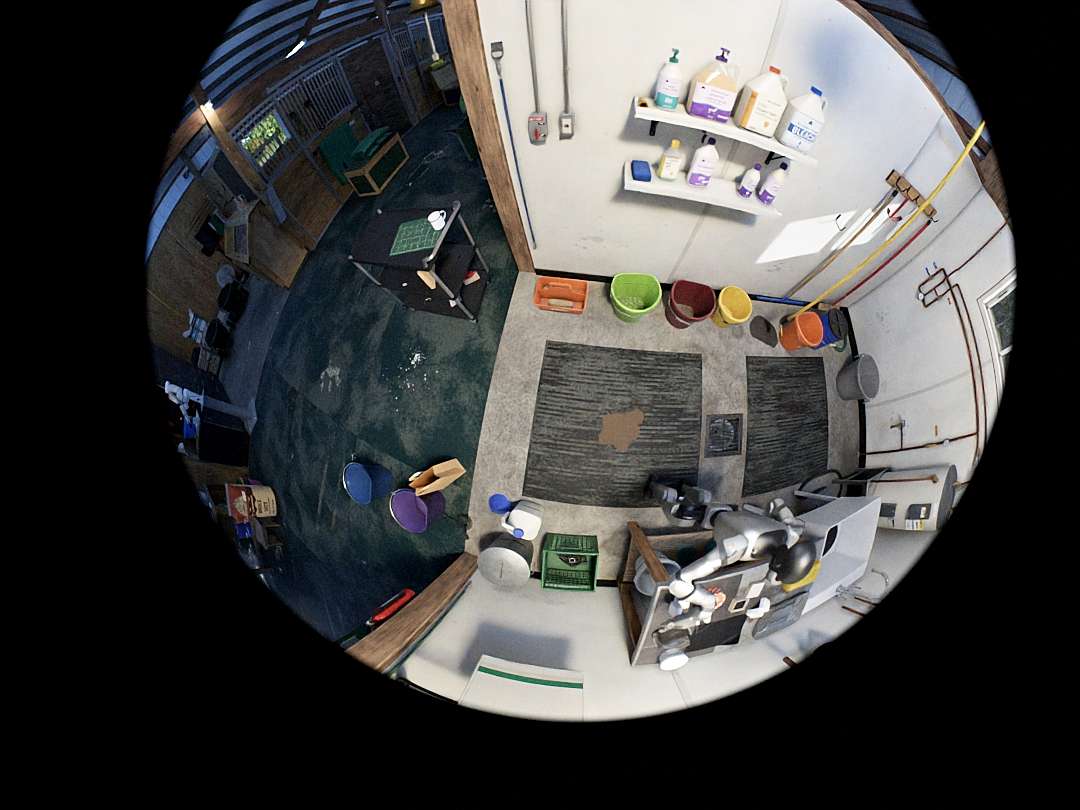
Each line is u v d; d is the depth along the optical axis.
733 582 0.415
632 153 1.074
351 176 2.497
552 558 1.057
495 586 0.744
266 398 1.305
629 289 1.951
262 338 1.680
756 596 0.325
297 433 1.233
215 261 1.422
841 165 0.751
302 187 1.993
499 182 1.330
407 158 3.242
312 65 1.268
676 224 1.434
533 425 1.568
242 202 1.145
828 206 0.990
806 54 0.427
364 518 1.000
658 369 1.760
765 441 1.408
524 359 1.809
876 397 1.182
